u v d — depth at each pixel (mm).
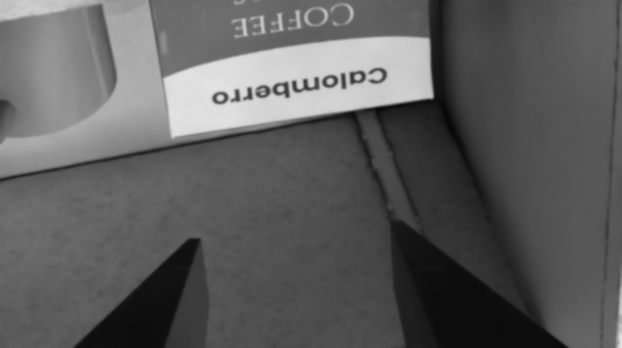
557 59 742
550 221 810
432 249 193
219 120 830
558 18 727
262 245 924
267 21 796
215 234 934
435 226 924
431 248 193
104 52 785
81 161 993
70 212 958
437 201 941
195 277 197
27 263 927
